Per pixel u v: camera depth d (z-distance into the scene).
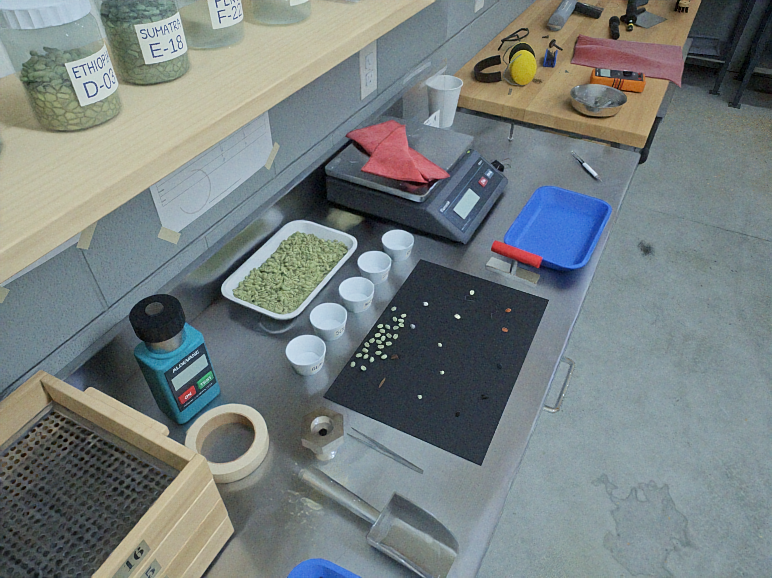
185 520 0.577
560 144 1.402
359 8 0.741
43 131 0.490
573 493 1.671
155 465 0.611
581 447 1.784
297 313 0.925
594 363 2.036
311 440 0.720
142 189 0.457
